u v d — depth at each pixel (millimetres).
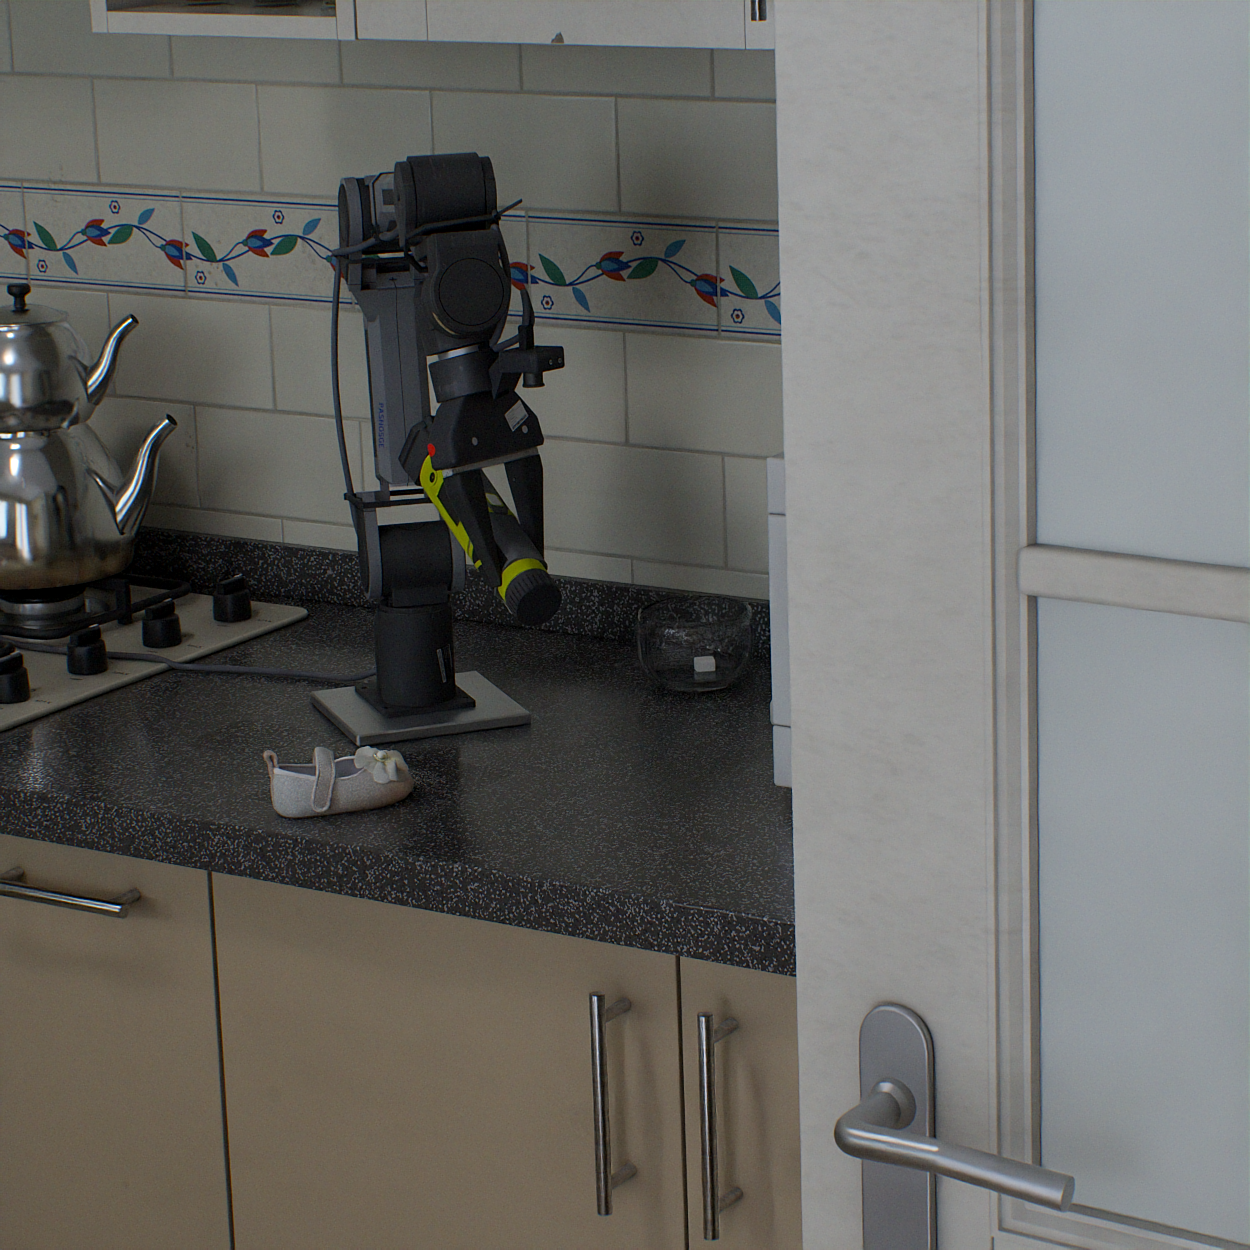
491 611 3367
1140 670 1705
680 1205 2681
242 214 3445
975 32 1665
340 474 3450
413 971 2772
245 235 3448
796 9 1719
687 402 3217
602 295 3242
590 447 3285
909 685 1763
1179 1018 1734
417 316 2715
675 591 3256
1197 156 1631
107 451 3410
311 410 3452
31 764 2970
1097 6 1645
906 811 1781
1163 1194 1761
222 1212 2938
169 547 3565
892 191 1709
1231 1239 1743
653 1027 2659
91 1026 2973
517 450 2736
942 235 1698
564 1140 2728
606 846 2704
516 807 2807
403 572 3017
